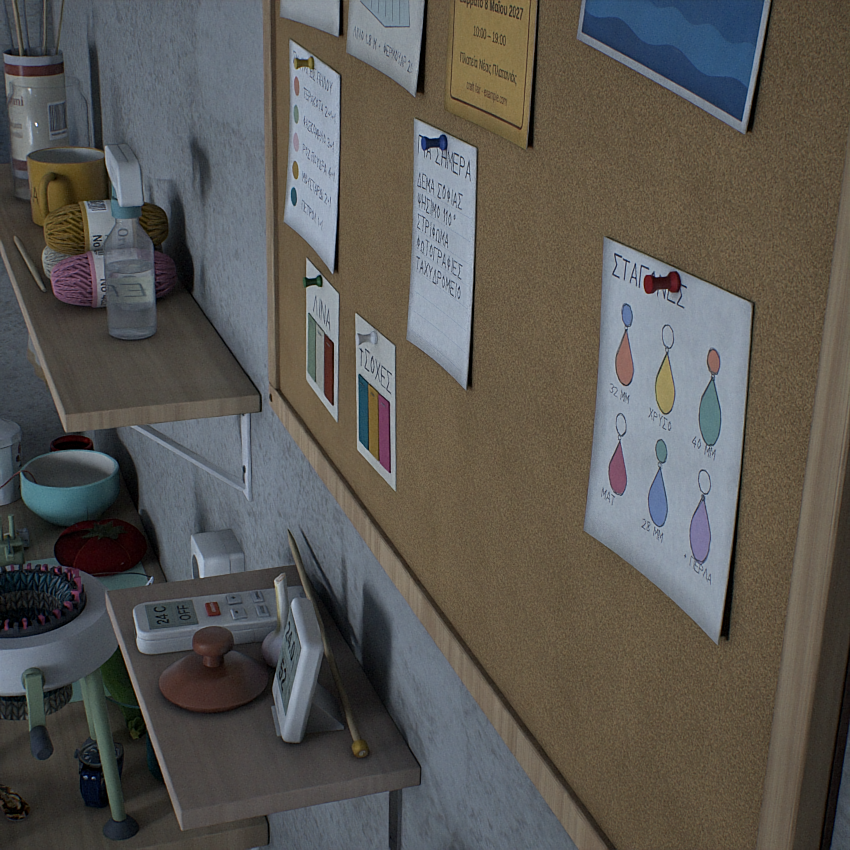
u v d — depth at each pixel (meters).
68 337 1.564
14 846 1.571
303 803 1.059
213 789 1.052
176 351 1.533
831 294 0.517
